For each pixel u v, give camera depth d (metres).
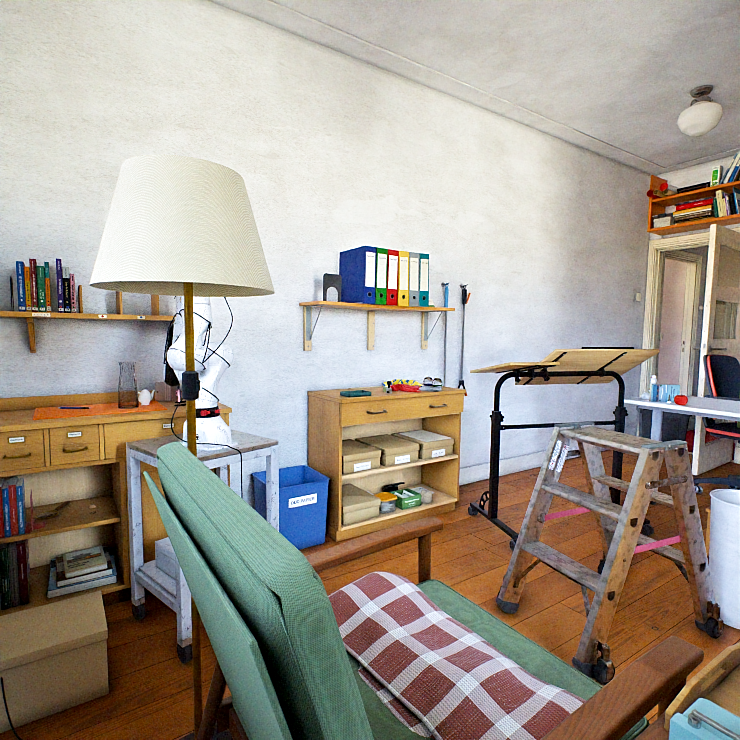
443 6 2.344
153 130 2.235
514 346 3.805
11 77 1.931
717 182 4.098
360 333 2.975
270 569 0.450
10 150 1.948
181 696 1.473
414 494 2.952
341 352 2.910
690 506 1.738
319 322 2.808
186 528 0.713
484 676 0.900
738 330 4.142
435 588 1.321
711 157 4.270
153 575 1.779
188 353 1.103
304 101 2.641
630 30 2.512
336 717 0.456
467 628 1.080
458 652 0.992
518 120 3.578
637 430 4.997
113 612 1.909
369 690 0.942
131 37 2.154
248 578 0.482
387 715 0.882
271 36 2.509
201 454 1.637
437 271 3.287
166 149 2.272
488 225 3.527
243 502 0.604
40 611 1.549
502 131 3.528
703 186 4.199
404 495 2.953
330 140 2.750
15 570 1.781
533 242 3.829
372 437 3.011
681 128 3.149
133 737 1.322
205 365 1.767
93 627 1.468
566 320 4.163
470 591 2.094
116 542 2.186
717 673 0.735
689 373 5.661
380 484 3.128
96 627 1.468
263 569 0.453
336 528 2.561
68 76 2.036
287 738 0.446
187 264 0.919
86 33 2.059
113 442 1.888
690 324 5.621
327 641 0.442
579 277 4.217
